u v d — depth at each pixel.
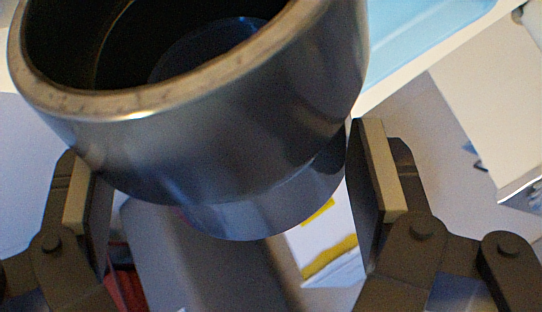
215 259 2.460
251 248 2.690
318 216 2.363
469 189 2.532
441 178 2.580
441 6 0.617
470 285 0.148
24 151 1.790
